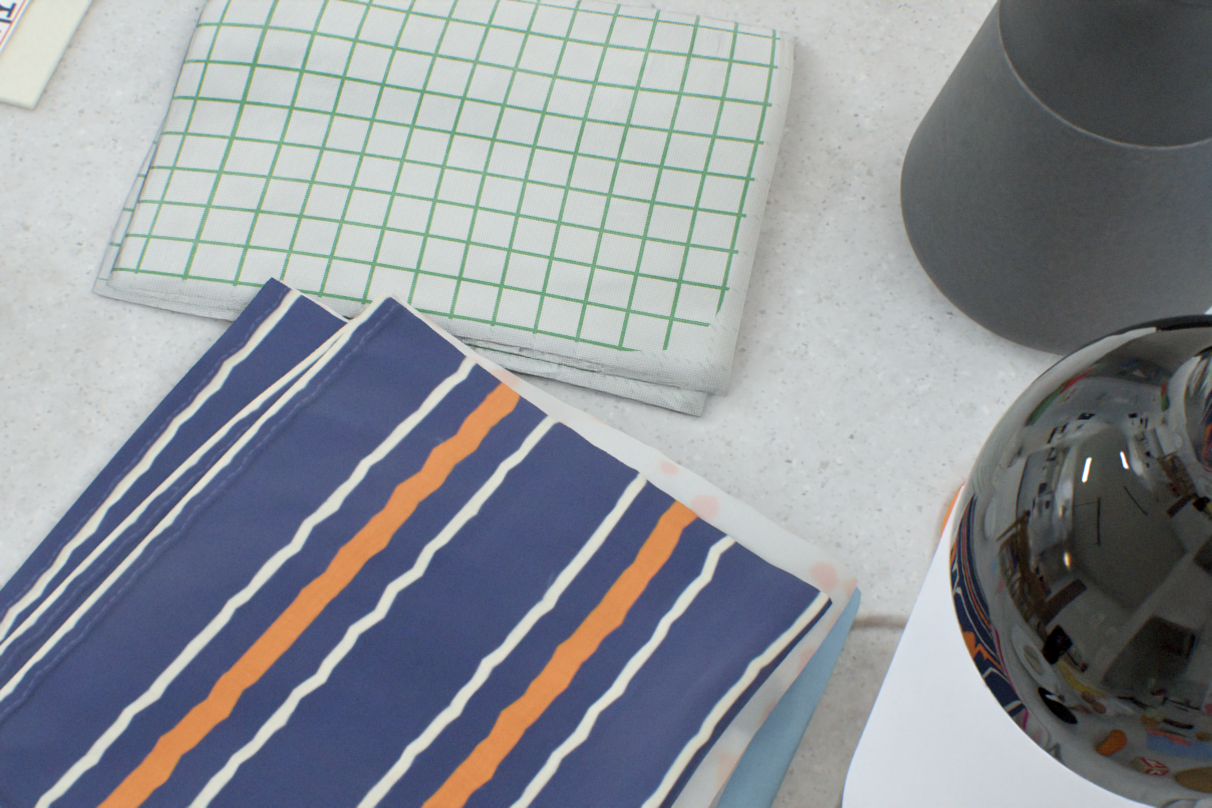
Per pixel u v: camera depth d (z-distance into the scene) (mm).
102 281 577
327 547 523
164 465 541
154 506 532
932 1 632
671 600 515
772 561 518
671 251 580
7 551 539
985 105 528
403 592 518
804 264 586
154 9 624
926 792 360
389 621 514
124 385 563
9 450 553
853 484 554
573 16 620
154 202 586
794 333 575
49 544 534
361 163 592
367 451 536
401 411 544
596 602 517
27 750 498
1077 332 554
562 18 619
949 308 580
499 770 496
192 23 621
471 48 608
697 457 556
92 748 497
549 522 528
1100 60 488
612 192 589
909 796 370
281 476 532
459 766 497
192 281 573
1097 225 524
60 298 575
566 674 508
